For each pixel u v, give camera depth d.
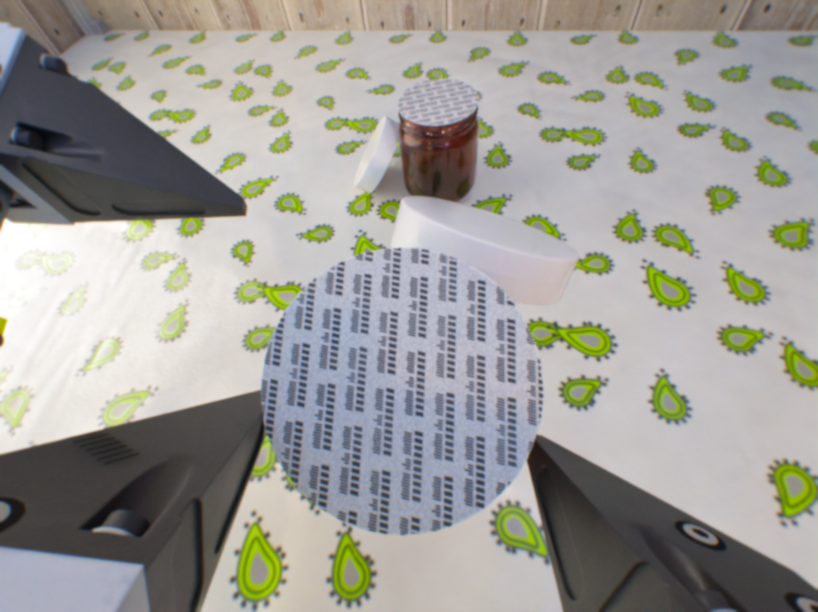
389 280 0.100
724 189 0.375
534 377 0.093
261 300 0.357
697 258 0.337
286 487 0.271
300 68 0.571
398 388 0.094
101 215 0.137
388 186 0.421
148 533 0.052
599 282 0.334
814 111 0.420
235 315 0.351
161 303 0.367
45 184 0.123
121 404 0.316
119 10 0.674
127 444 0.071
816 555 0.225
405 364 0.095
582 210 0.378
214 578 0.247
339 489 0.091
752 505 0.240
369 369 0.096
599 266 0.342
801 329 0.295
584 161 0.413
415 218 0.138
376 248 0.377
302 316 0.099
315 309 0.099
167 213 0.138
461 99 0.331
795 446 0.255
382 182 0.425
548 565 0.234
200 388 0.317
